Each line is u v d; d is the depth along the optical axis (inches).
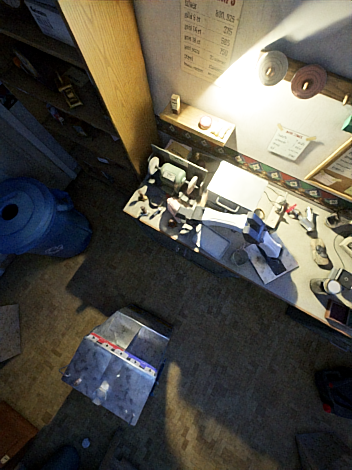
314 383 66.32
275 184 46.91
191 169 42.87
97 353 41.44
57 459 58.60
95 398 39.78
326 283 36.88
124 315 58.08
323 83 23.86
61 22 25.10
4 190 56.14
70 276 78.19
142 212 46.70
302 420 63.88
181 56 31.25
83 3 22.45
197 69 31.77
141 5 27.90
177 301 74.43
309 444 59.00
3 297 77.03
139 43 32.38
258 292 74.24
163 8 26.83
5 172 62.86
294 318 65.88
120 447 63.74
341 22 19.86
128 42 30.38
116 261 79.07
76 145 72.70
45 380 69.31
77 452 63.66
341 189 37.69
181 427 64.52
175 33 28.84
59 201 63.40
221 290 74.88
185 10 25.63
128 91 35.43
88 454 63.57
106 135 56.83
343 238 43.88
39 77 42.16
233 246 44.28
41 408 67.22
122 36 28.95
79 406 66.98
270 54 24.02
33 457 63.87
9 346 68.29
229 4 22.91
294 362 68.07
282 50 24.22
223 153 46.74
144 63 35.59
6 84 46.95
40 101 55.30
